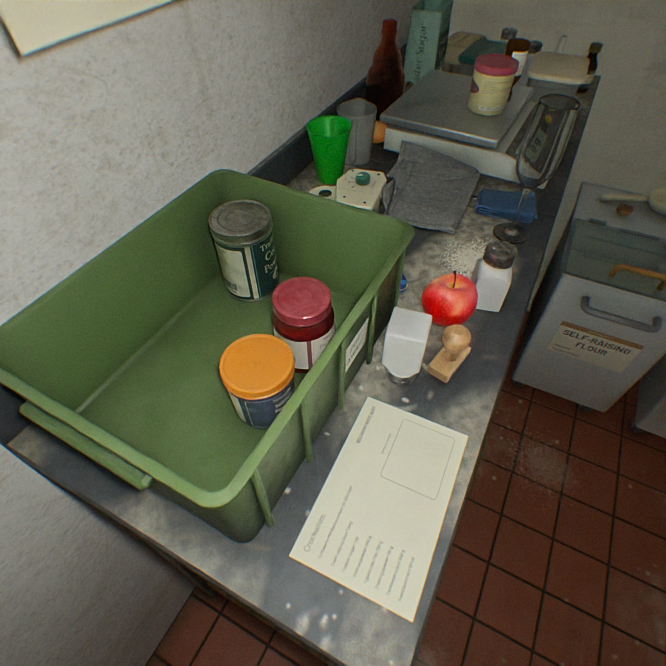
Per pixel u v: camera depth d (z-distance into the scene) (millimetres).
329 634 382
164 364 569
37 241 466
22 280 466
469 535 1279
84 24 319
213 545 430
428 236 747
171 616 1129
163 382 551
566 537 1273
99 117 479
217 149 666
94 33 443
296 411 383
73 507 659
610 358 1256
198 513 410
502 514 1319
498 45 1081
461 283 582
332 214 558
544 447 1456
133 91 505
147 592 966
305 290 506
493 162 824
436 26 993
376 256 568
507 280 584
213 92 617
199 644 1116
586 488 1365
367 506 452
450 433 505
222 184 613
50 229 474
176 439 499
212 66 599
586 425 1507
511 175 823
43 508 606
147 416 519
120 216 550
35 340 447
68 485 472
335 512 448
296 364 537
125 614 913
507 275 583
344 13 853
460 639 1117
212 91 615
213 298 647
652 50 1123
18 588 617
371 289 448
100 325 513
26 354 444
